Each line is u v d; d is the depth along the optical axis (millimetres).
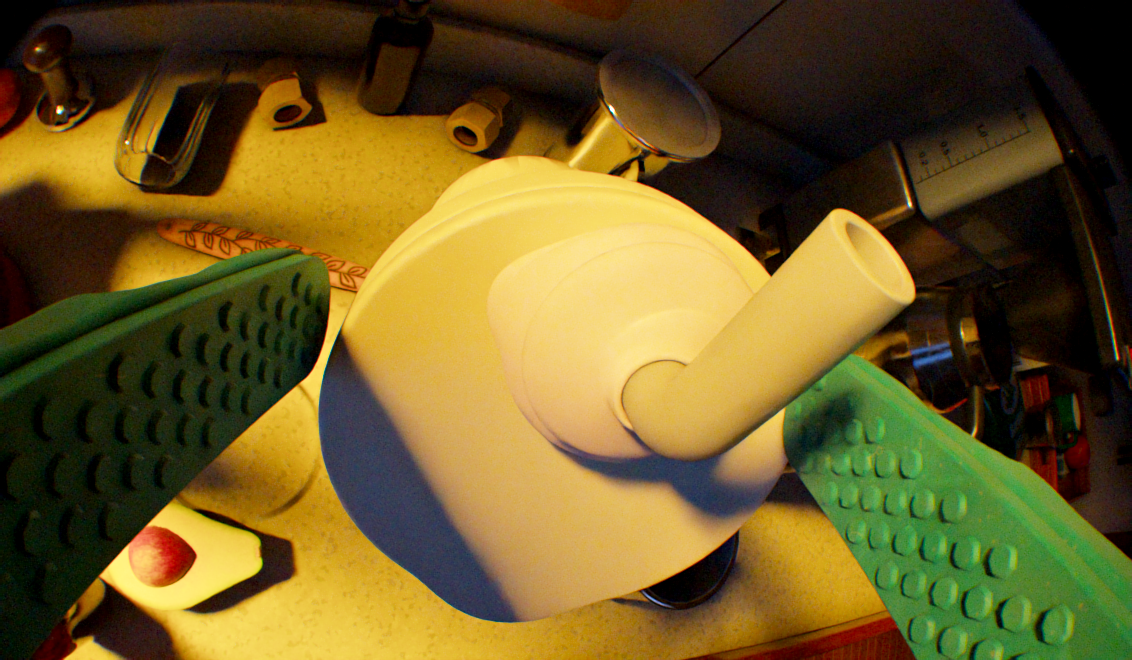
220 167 349
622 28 384
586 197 64
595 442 71
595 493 91
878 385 60
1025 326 315
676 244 59
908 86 385
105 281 310
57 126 283
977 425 367
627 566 102
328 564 354
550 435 75
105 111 310
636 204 65
